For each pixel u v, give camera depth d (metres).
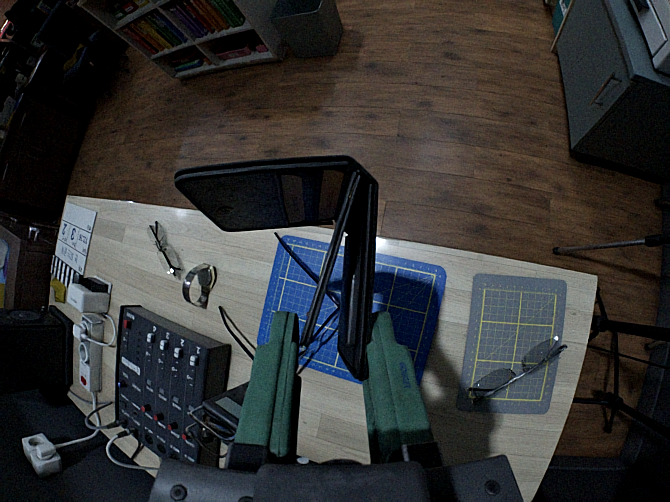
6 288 0.587
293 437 0.098
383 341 0.116
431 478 0.058
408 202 1.118
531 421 0.294
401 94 1.183
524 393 0.301
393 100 1.190
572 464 0.717
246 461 0.068
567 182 0.935
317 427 0.375
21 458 0.328
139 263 0.517
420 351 0.349
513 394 0.305
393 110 1.184
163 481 0.052
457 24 1.144
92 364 0.505
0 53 2.078
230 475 0.057
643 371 0.731
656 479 0.466
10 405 0.446
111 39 1.918
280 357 0.107
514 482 0.053
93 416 0.535
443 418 0.330
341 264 0.393
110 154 1.810
